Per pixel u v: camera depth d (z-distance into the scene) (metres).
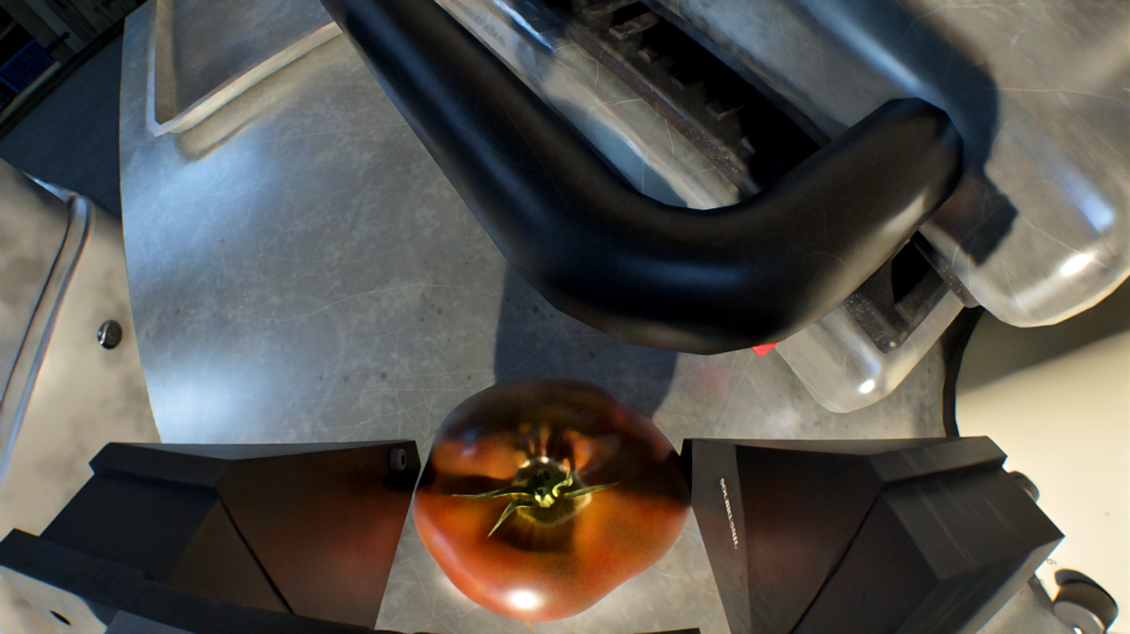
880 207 0.059
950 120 0.062
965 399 0.148
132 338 0.321
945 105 0.062
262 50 0.280
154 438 0.351
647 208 0.063
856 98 0.077
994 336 0.143
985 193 0.062
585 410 0.126
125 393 0.316
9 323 0.221
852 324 0.131
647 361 0.186
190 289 0.213
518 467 0.122
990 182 0.061
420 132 0.081
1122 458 0.080
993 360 0.137
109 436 0.299
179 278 0.216
